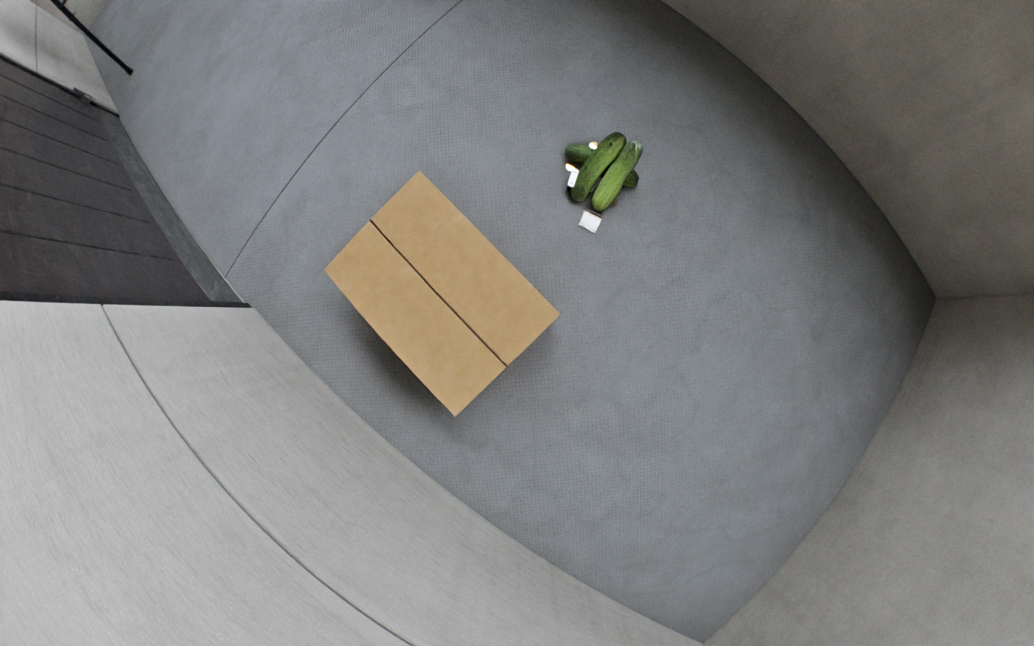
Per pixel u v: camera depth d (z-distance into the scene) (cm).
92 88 75.8
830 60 63.3
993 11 18.9
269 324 84.6
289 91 86.6
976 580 25.7
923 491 54.9
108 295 42.9
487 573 63.6
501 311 65.4
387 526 57.5
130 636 12.9
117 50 89.2
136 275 53.3
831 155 85.1
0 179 24.0
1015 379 41.5
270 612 28.2
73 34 78.2
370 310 65.5
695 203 84.8
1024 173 32.3
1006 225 44.2
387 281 65.7
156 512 26.5
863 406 82.7
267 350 75.0
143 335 44.6
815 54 65.5
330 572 40.1
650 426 83.2
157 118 87.2
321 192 85.5
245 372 62.4
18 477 12.3
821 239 84.4
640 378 83.6
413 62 86.5
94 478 21.9
